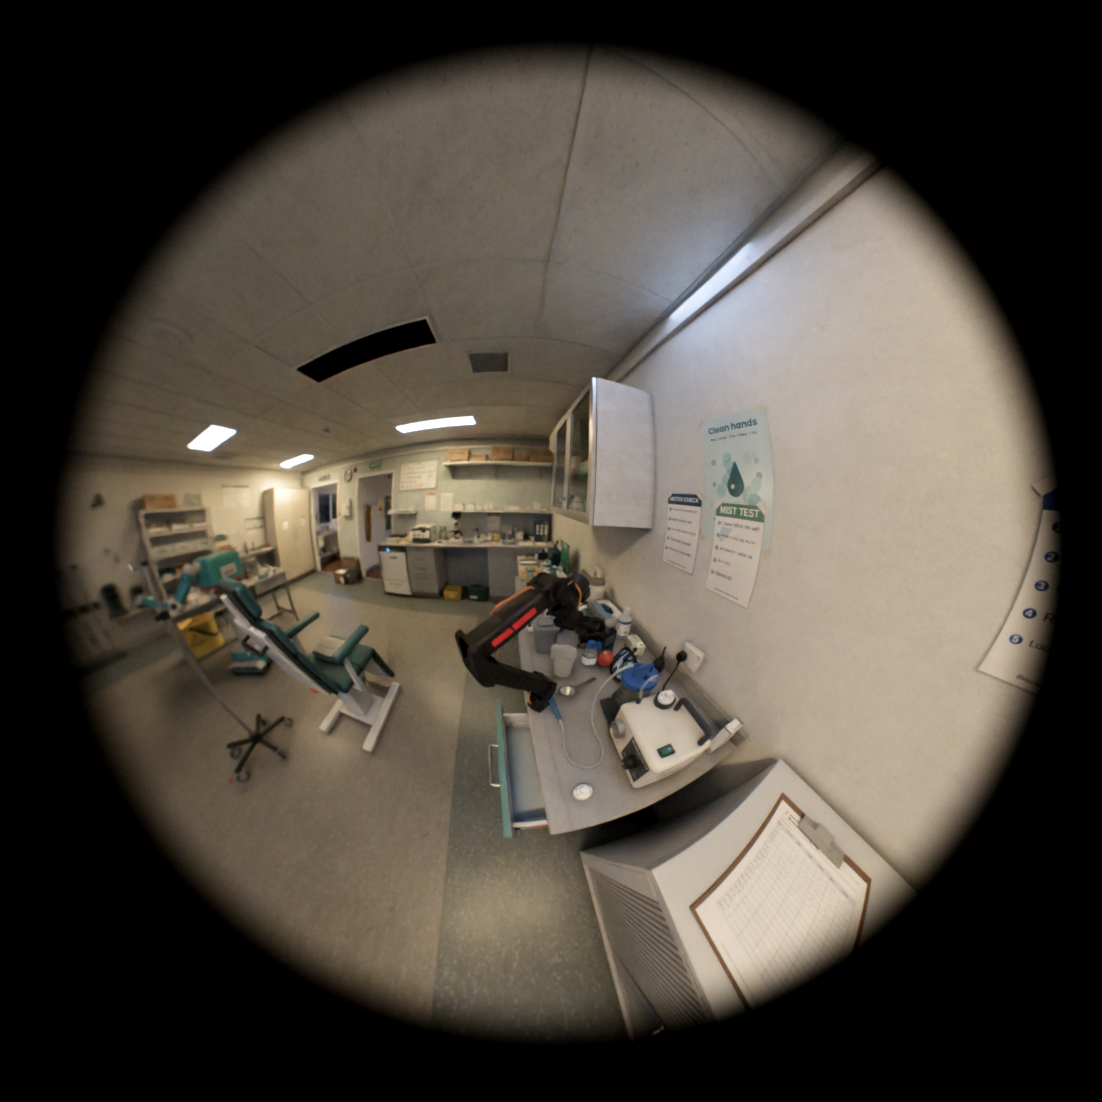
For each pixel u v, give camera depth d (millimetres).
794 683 180
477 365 1123
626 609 985
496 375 1321
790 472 258
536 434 3161
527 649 899
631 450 865
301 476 2229
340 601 2113
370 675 1154
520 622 434
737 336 241
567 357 1084
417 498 3221
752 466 384
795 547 263
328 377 522
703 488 614
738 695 339
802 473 222
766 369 215
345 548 2986
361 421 1459
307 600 1696
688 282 240
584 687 671
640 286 348
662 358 646
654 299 402
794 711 144
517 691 1526
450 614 2676
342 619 1737
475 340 804
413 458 3052
